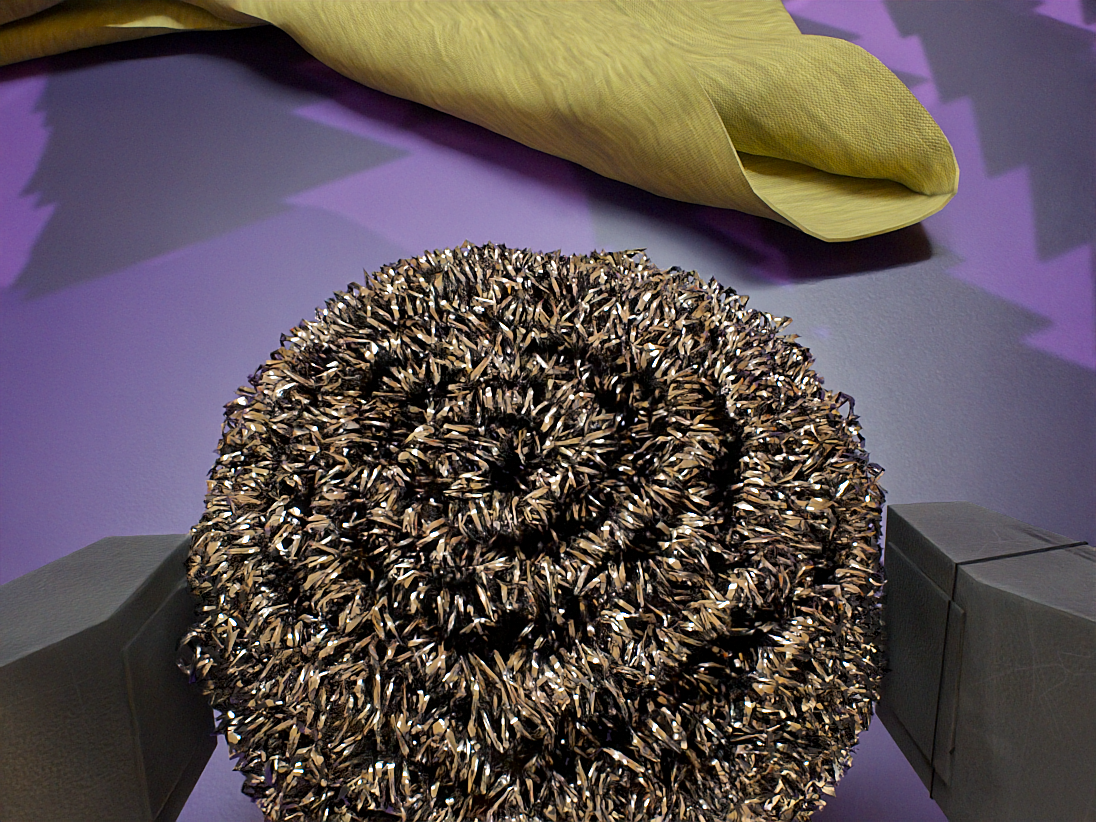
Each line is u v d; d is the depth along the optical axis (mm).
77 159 188
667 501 82
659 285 99
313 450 87
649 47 165
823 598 80
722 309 95
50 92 199
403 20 180
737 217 176
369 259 173
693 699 76
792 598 82
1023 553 84
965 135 186
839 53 171
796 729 78
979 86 194
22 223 179
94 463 151
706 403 86
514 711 71
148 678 84
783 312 164
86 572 87
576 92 165
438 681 72
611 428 84
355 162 186
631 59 164
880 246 172
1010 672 78
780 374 95
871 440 151
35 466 151
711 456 83
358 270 171
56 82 200
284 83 199
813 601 81
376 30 181
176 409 156
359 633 75
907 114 166
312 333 94
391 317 96
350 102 195
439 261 104
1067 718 74
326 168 185
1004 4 207
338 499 83
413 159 186
